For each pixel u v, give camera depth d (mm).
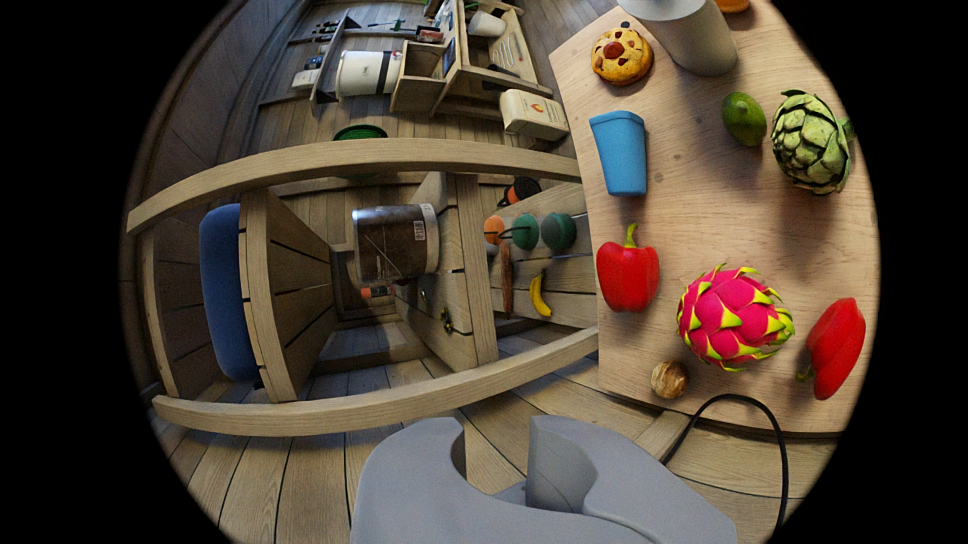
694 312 170
